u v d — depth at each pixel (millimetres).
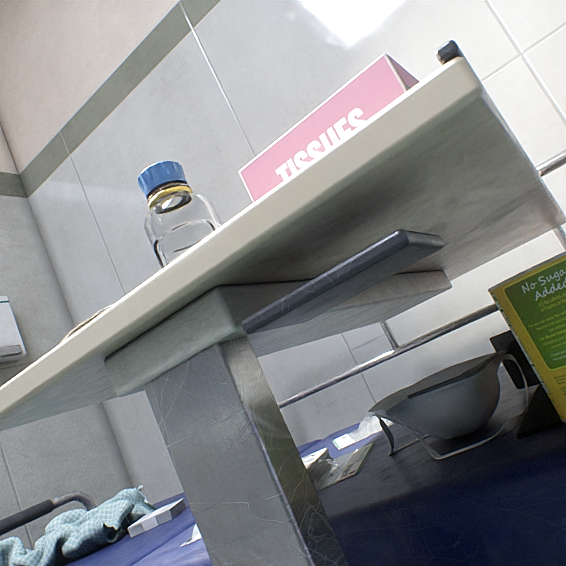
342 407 1203
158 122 1472
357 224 272
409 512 350
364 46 1144
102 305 1622
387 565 358
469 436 445
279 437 272
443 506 338
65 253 1708
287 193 222
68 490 1419
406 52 1096
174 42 1430
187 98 1413
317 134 302
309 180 216
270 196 226
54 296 1690
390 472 446
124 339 288
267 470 256
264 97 1284
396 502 360
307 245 268
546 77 962
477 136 221
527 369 521
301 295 226
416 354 1107
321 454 606
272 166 320
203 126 1388
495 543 320
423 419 441
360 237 302
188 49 1405
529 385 523
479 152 244
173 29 1431
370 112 283
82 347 296
